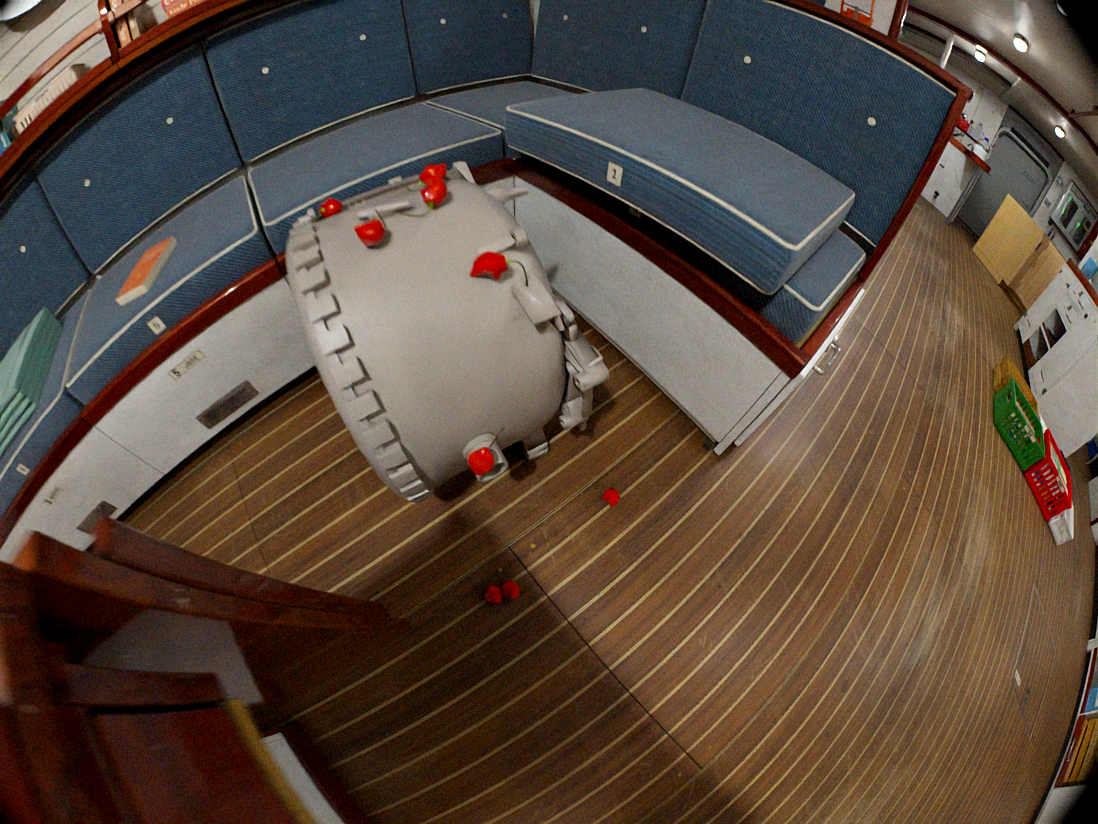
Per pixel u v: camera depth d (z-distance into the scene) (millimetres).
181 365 619
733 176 486
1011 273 1533
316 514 776
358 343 414
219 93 566
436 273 442
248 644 207
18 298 371
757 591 698
